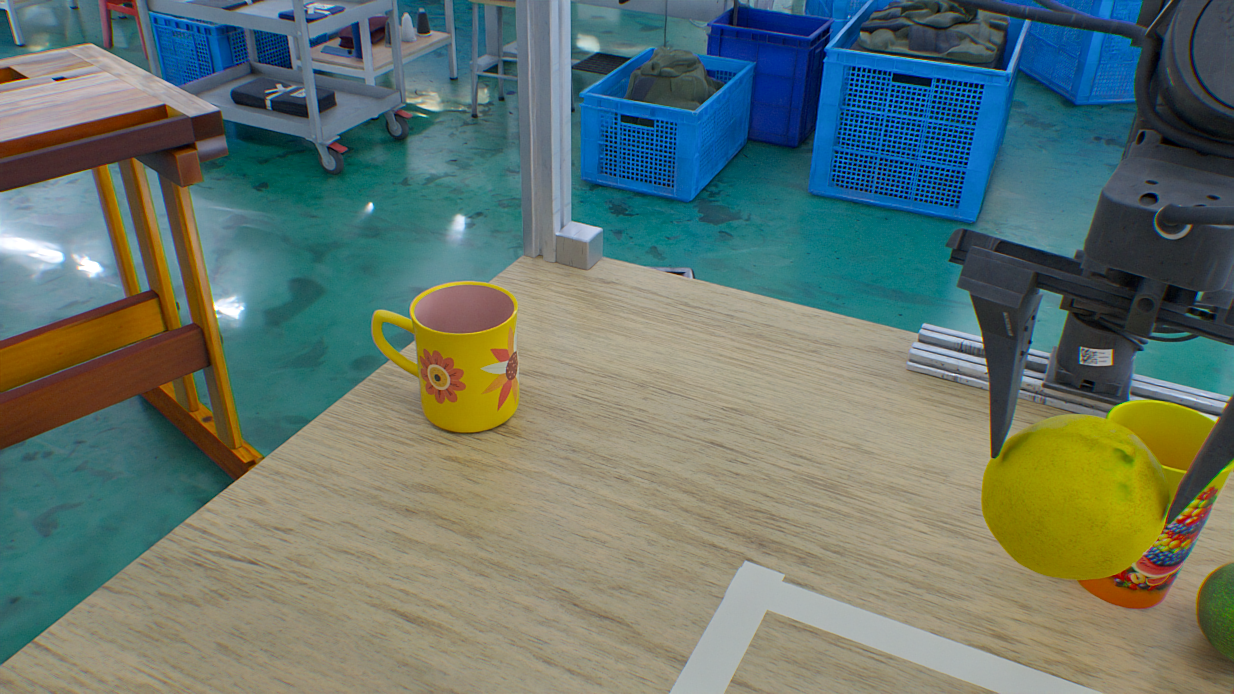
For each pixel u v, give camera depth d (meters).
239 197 3.462
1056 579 0.742
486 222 3.340
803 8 5.725
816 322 1.041
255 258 3.097
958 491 0.823
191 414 2.278
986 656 0.681
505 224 3.331
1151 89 0.416
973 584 0.736
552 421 0.890
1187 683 0.666
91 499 2.171
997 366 0.466
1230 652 0.649
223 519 0.777
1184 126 0.412
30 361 1.997
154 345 1.971
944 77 3.206
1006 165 3.846
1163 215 0.311
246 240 3.196
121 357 1.933
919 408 0.918
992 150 3.319
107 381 1.927
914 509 0.803
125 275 2.253
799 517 0.793
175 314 2.160
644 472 0.834
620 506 0.799
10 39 4.919
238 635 0.683
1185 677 0.670
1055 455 0.454
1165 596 0.725
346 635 0.685
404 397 0.916
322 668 0.661
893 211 3.479
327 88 4.001
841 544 0.768
